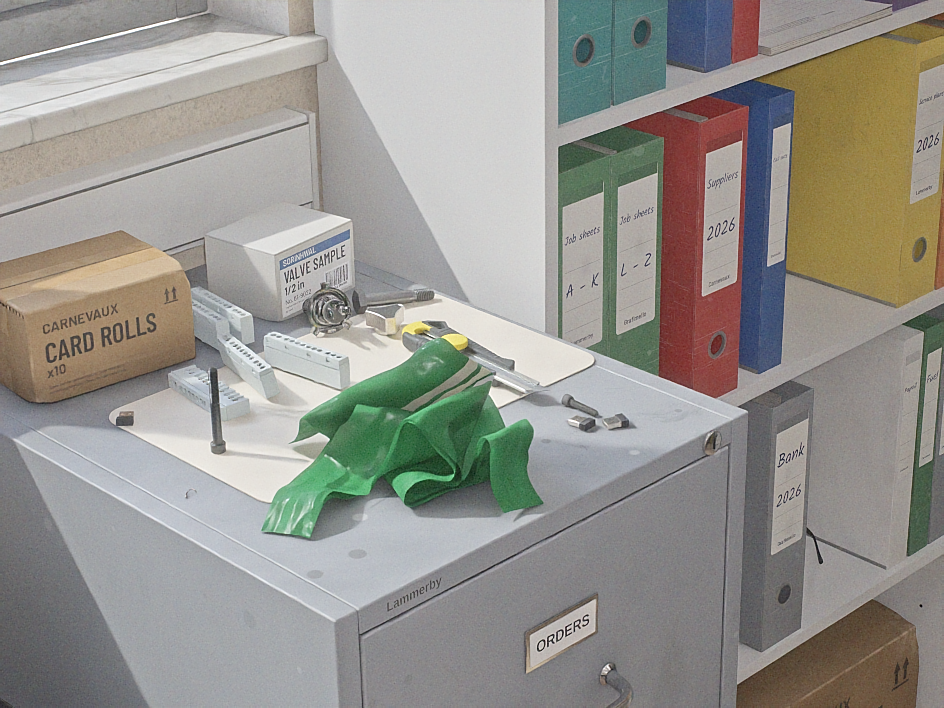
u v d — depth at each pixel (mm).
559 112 1901
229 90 2037
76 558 1695
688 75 2039
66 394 1775
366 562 1517
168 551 1583
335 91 2077
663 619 1733
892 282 2414
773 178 2175
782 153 2173
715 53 2045
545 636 1619
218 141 1998
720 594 1784
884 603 2798
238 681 1566
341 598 1472
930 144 2368
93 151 1943
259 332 1901
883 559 2590
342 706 1476
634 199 2013
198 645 1593
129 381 1809
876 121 2360
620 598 1680
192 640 1597
